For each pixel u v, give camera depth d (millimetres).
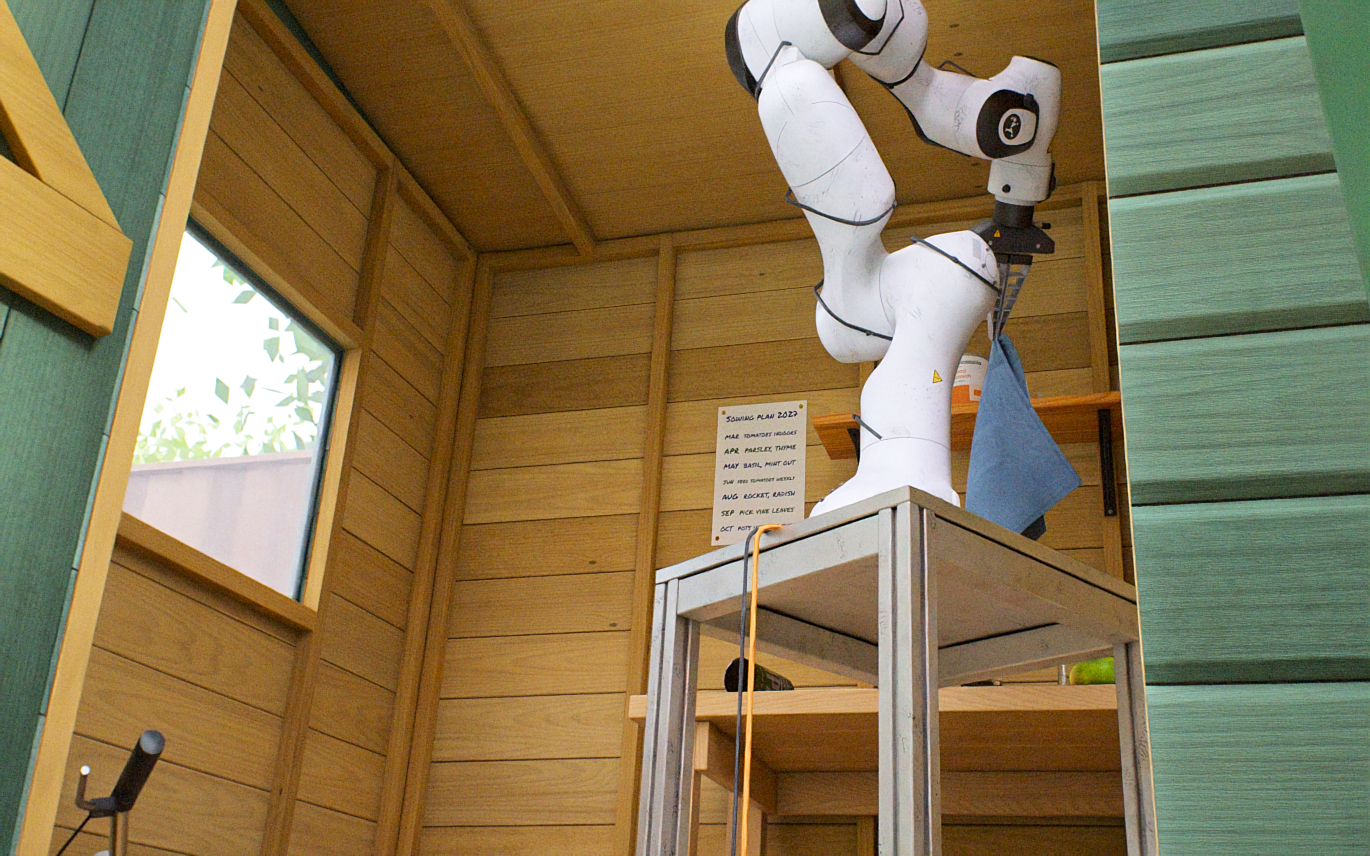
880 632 1167
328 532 2491
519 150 2761
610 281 3071
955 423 2526
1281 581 893
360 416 2673
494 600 2840
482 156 2858
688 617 1412
